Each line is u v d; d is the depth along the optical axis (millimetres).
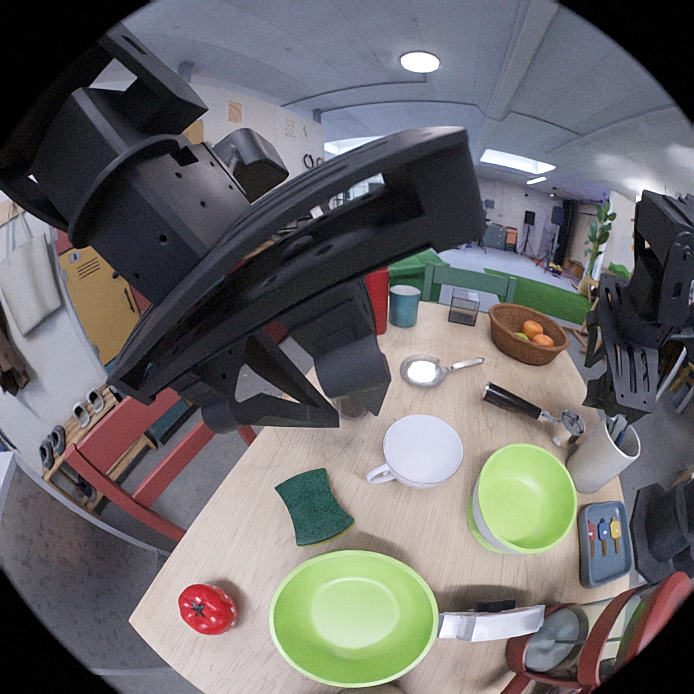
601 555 111
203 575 157
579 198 3691
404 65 835
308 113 1956
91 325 574
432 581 168
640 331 88
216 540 199
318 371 65
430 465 286
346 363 63
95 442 212
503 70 571
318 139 2095
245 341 97
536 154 2203
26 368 337
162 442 1044
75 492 590
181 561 163
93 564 152
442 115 1860
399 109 1865
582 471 206
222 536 205
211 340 57
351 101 1683
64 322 559
